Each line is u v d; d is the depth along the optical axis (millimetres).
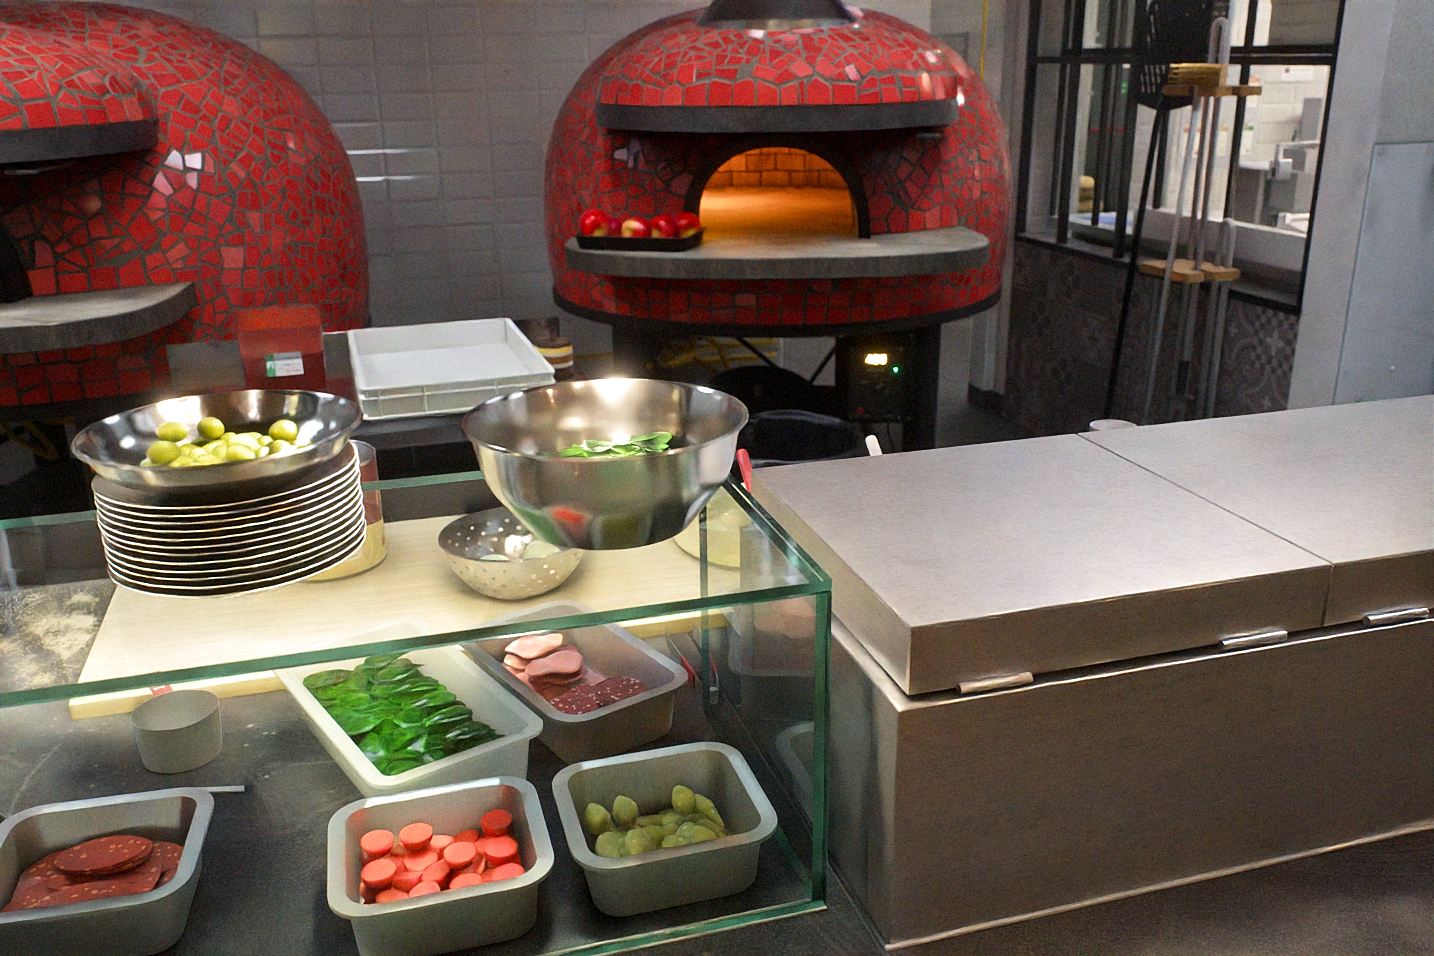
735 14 3211
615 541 966
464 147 4707
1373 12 3400
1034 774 964
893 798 934
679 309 3675
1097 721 965
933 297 3739
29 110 2532
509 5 4594
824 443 3498
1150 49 4346
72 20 3025
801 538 1114
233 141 3064
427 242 4778
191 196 2959
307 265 3263
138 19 3163
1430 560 1027
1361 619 1026
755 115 3089
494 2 4576
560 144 3909
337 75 4502
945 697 923
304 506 923
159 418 986
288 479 891
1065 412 5132
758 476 1222
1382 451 1267
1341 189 3576
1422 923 995
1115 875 1024
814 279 3222
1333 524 1077
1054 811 982
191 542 872
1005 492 1166
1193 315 3895
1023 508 1125
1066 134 4909
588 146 3744
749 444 3508
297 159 3239
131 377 2968
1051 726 953
